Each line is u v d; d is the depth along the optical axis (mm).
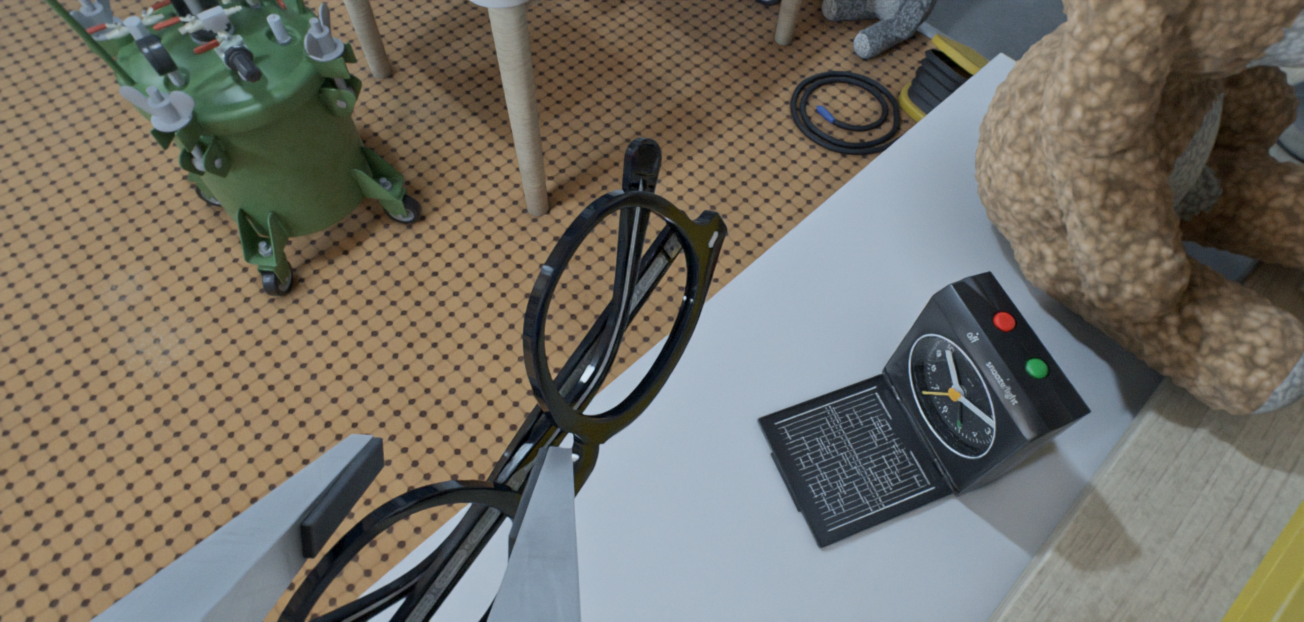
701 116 1484
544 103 1482
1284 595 196
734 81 1538
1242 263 395
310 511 124
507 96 1097
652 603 296
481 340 1214
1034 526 319
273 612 996
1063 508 323
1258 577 212
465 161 1398
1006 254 390
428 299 1247
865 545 311
